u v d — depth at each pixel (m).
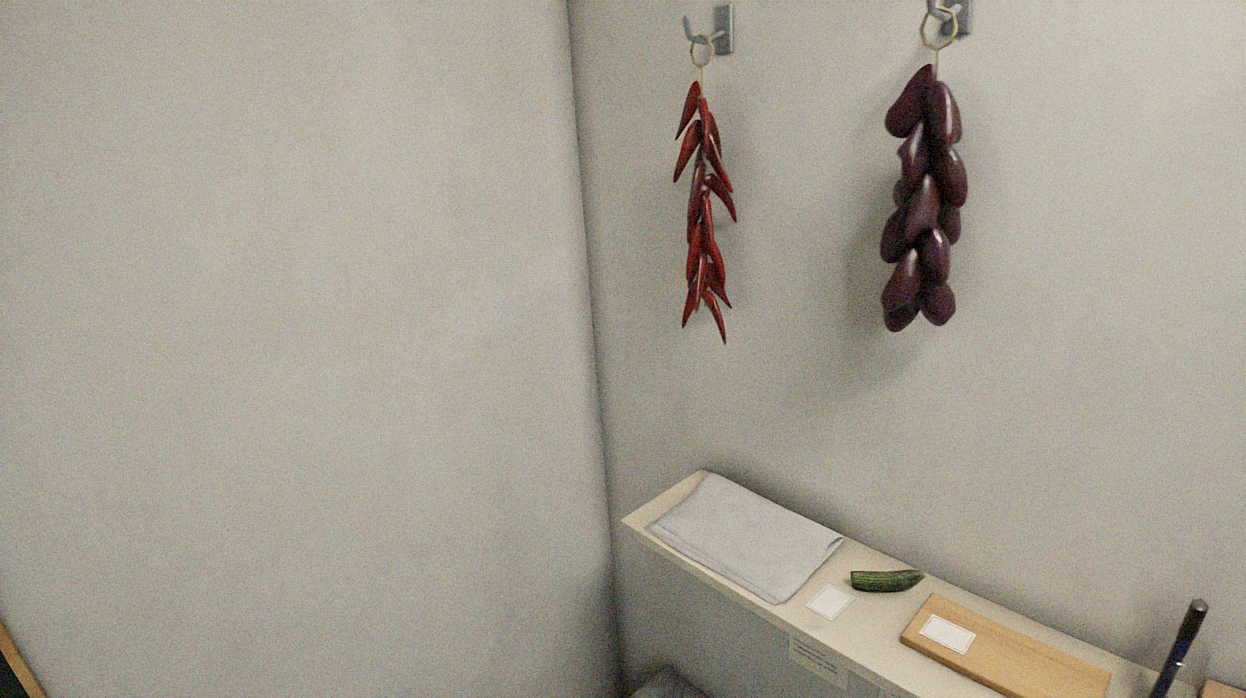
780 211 0.760
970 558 0.701
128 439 0.648
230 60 0.641
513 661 1.152
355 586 0.890
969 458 0.671
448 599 1.015
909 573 0.710
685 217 0.875
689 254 0.797
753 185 0.778
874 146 0.653
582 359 1.107
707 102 0.793
